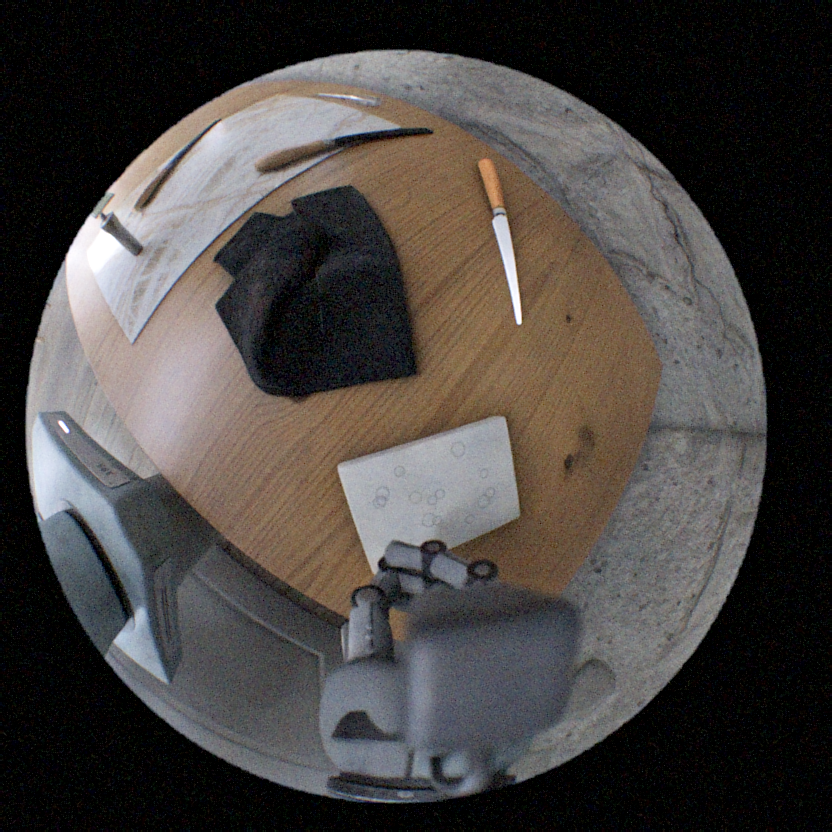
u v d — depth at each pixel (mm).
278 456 221
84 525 111
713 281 132
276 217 199
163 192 157
